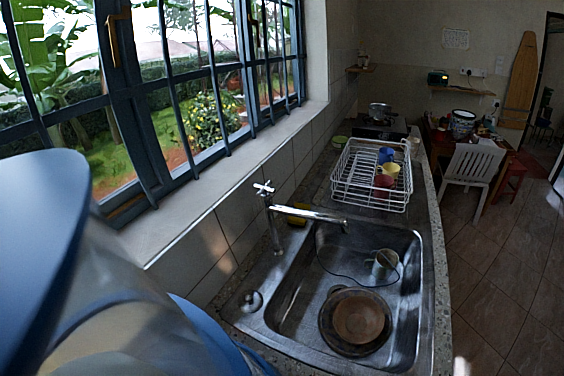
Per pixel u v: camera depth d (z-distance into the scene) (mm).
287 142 707
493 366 415
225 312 359
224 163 578
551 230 967
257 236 579
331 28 1079
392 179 679
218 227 418
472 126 1312
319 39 1040
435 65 1754
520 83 1336
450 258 1134
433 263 432
